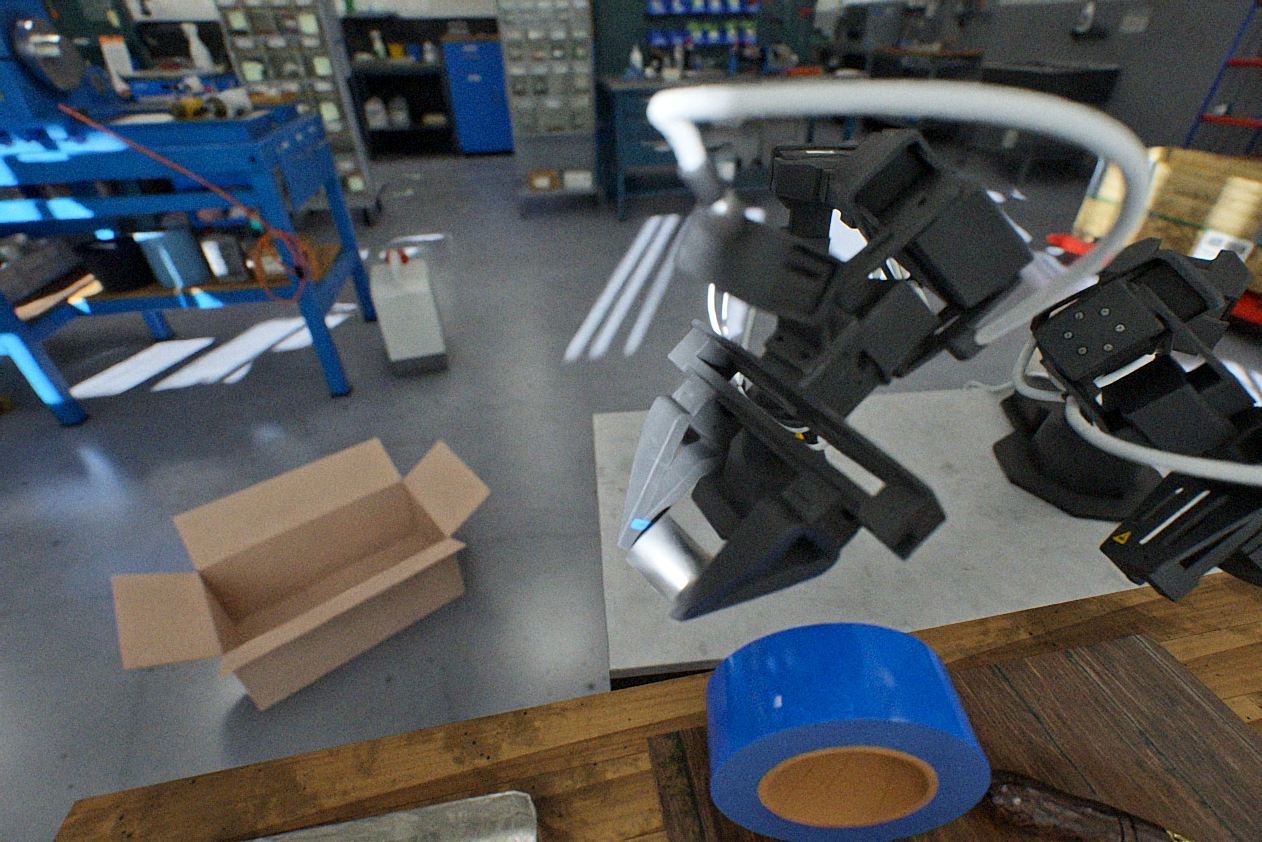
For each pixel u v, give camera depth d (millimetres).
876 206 310
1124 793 342
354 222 4451
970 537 739
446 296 3216
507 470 1955
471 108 6263
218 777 357
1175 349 474
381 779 354
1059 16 5254
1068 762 356
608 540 745
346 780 354
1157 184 2886
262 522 1442
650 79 4005
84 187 2416
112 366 2604
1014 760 357
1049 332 318
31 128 1756
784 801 306
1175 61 4405
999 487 816
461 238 4081
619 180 4195
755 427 267
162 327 2783
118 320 3013
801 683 265
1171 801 338
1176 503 322
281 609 1497
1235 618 439
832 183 332
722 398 285
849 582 683
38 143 1822
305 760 364
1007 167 5641
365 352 2679
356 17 6157
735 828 329
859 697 254
